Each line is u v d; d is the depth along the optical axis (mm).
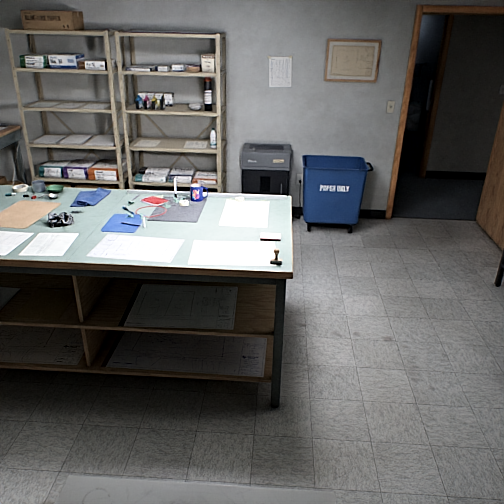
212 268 2394
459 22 5984
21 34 4817
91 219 2917
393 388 2968
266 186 4936
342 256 4572
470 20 5967
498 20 5950
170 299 2884
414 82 9297
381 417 2752
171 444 2551
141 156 5286
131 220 2908
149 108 4742
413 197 6099
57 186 3367
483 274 4307
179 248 2585
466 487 2353
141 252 2531
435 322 3617
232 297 2918
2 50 4894
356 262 4467
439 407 2831
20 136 5222
